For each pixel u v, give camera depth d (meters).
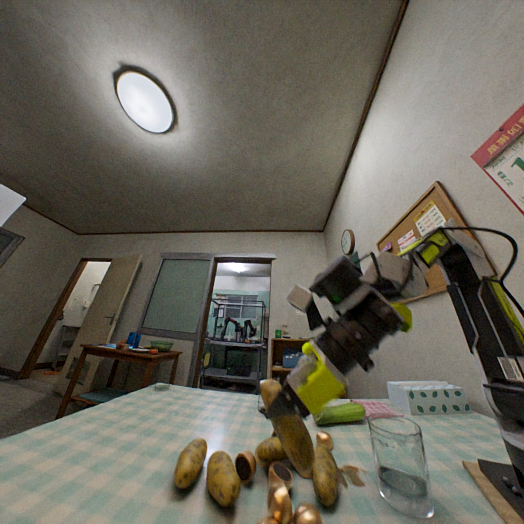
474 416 0.404
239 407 0.496
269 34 0.831
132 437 0.298
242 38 0.848
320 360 0.173
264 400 0.191
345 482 0.228
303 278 2.309
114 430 0.310
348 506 0.190
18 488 0.164
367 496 0.203
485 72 0.420
